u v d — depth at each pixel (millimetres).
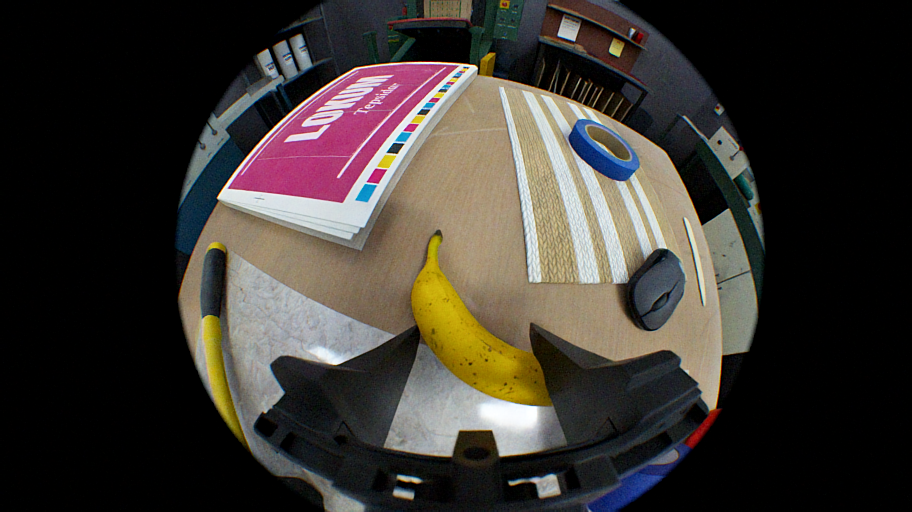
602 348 129
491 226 163
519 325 133
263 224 147
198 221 432
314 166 152
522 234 163
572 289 147
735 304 478
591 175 201
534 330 107
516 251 156
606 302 144
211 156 405
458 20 782
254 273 125
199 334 81
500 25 974
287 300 121
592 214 175
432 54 1712
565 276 146
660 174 249
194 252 116
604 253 159
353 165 153
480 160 195
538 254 152
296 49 797
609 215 178
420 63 296
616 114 1528
